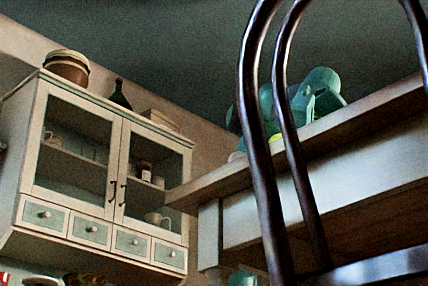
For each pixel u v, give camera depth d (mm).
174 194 1218
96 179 3076
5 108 2988
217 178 1140
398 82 921
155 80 3666
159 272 2948
